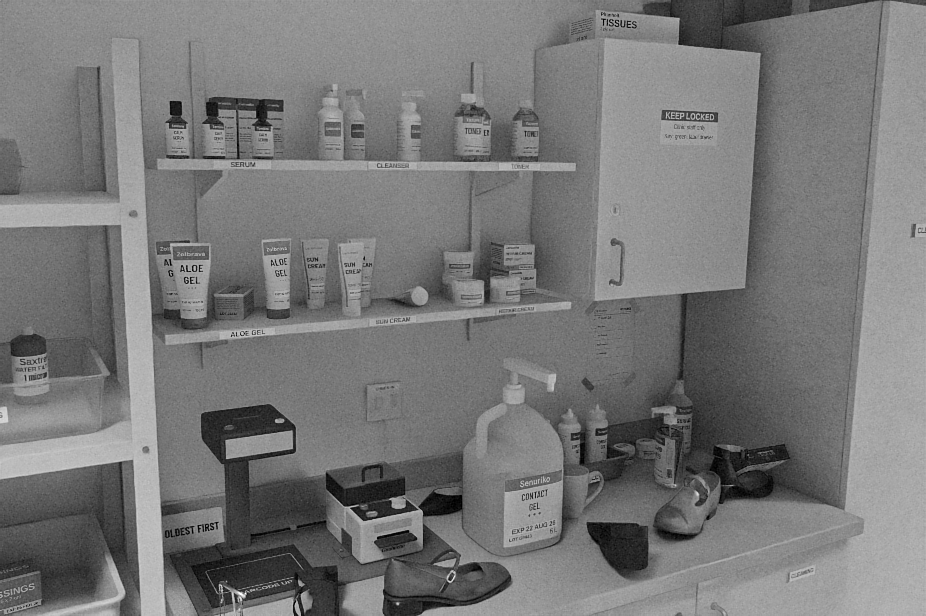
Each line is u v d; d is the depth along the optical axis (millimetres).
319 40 1781
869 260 1873
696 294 2323
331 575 1477
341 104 1825
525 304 1855
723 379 2259
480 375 2095
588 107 1870
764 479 2101
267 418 1573
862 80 1847
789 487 2094
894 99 1833
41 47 1541
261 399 1837
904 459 2044
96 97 1563
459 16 1925
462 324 2049
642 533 1566
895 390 1987
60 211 1160
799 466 2063
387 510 1680
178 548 1703
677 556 1705
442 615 1474
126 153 1185
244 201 1757
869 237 1862
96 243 1600
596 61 1836
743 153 2049
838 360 1948
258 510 1851
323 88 1801
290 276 1827
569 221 1960
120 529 1699
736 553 1721
